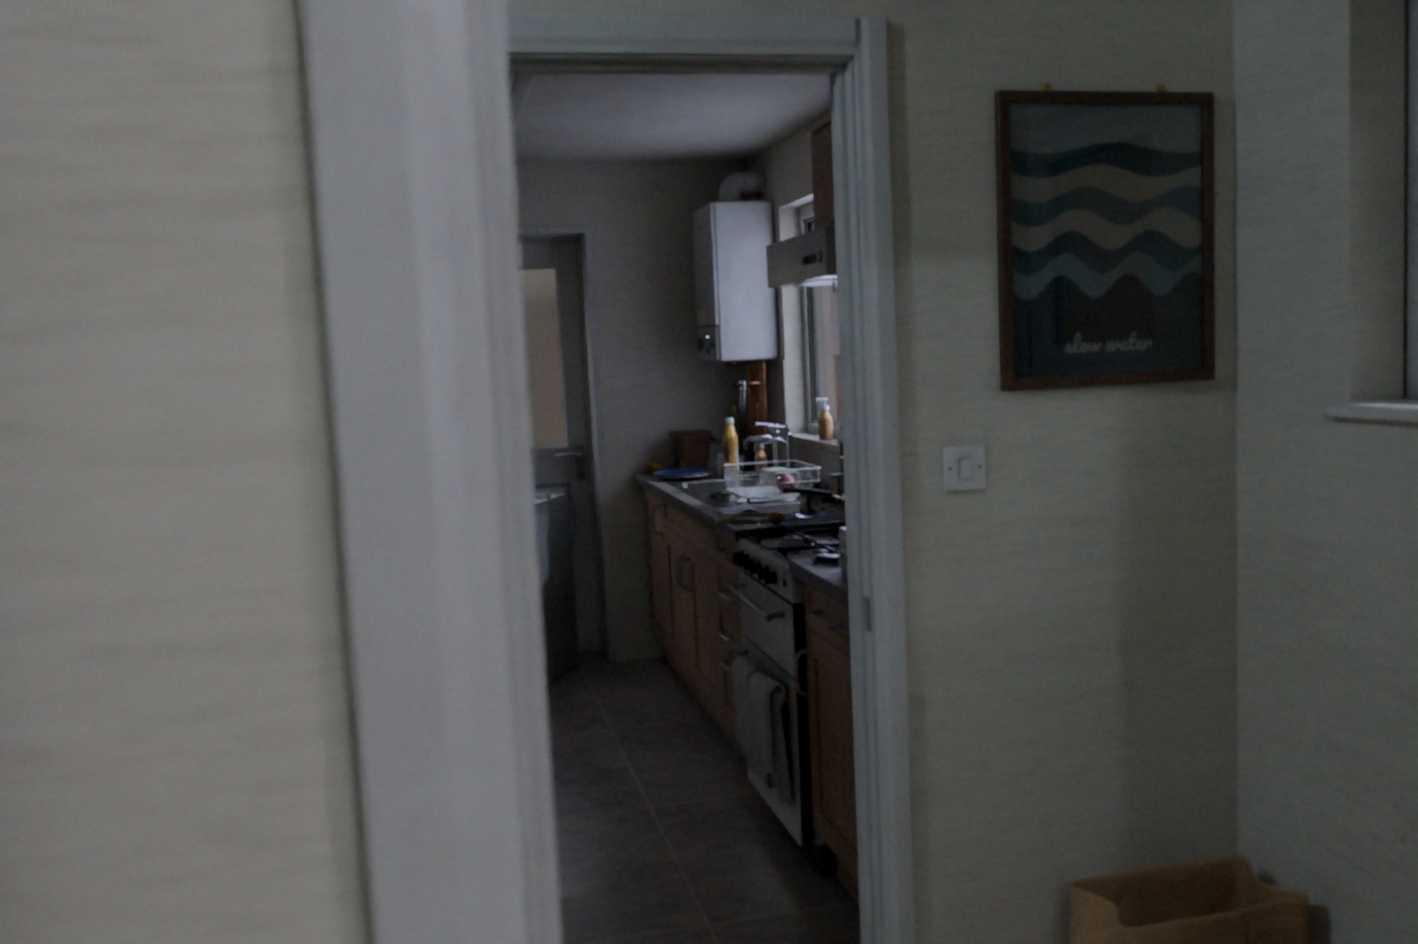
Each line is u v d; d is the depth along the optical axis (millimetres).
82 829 457
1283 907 2236
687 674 5139
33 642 448
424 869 472
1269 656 2393
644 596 6016
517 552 535
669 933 3198
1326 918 2282
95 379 445
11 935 455
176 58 442
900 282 2260
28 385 440
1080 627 2404
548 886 551
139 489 452
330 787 477
